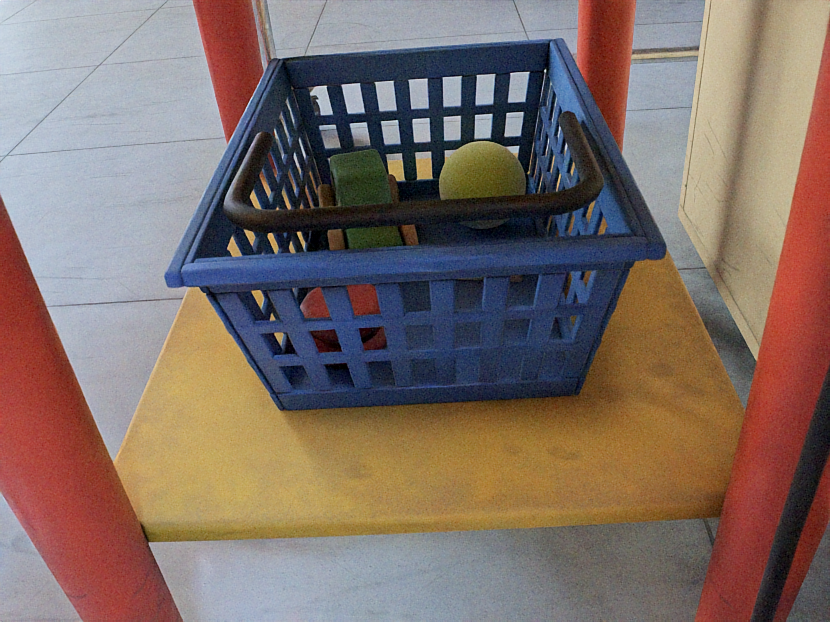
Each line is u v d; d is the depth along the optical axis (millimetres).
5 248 268
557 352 469
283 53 1555
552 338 480
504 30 1573
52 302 867
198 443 434
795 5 511
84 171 1156
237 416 450
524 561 547
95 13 1981
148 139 1238
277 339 508
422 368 466
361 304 462
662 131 1119
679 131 1115
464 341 484
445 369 424
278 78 577
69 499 323
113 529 348
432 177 643
